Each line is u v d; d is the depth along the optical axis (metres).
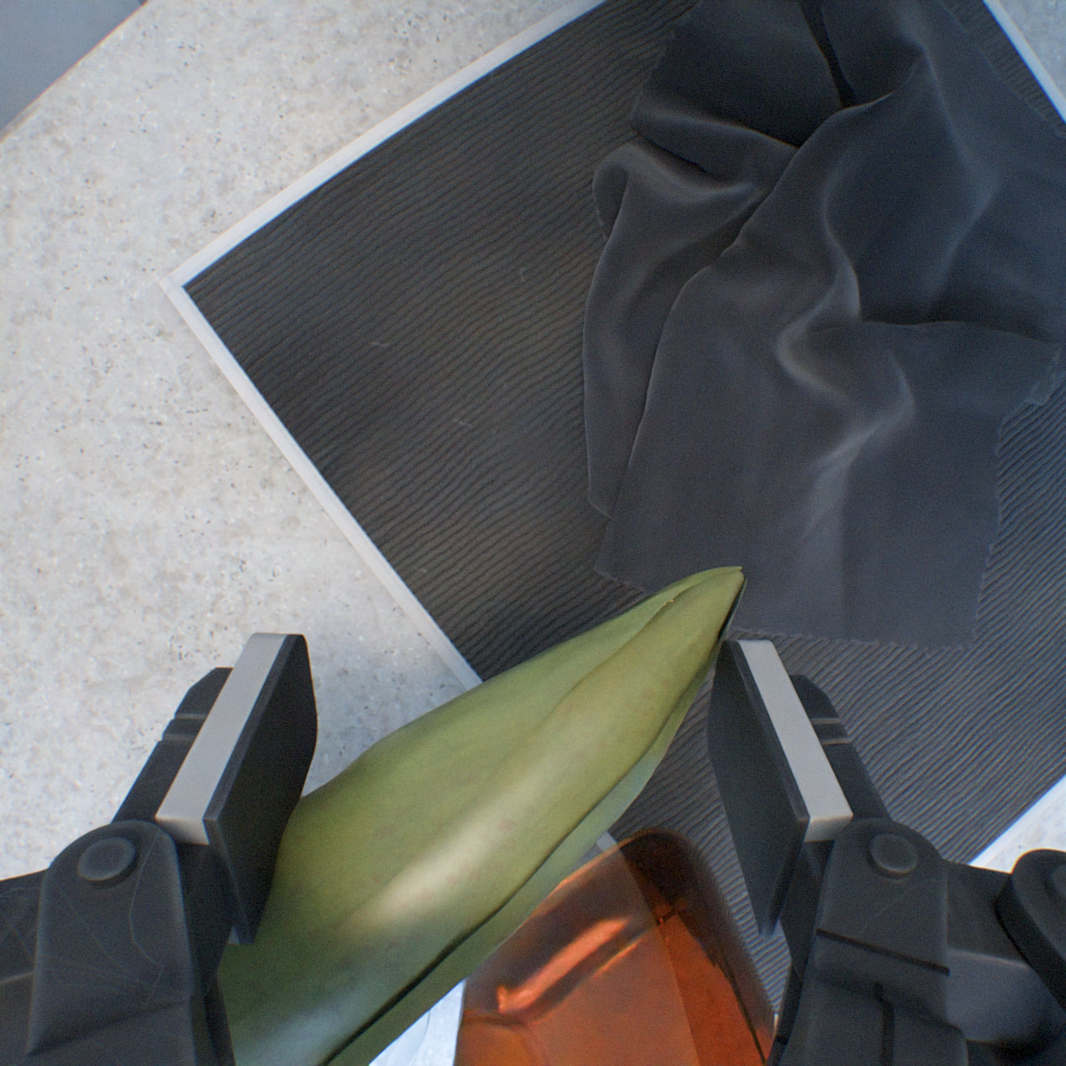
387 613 0.230
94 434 0.218
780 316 0.207
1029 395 0.235
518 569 0.232
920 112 0.210
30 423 0.215
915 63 0.202
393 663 0.231
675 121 0.224
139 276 0.218
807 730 0.093
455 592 0.229
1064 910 0.067
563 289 0.231
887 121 0.205
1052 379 0.233
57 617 0.218
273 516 0.225
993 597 0.252
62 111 0.213
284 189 0.220
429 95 0.224
